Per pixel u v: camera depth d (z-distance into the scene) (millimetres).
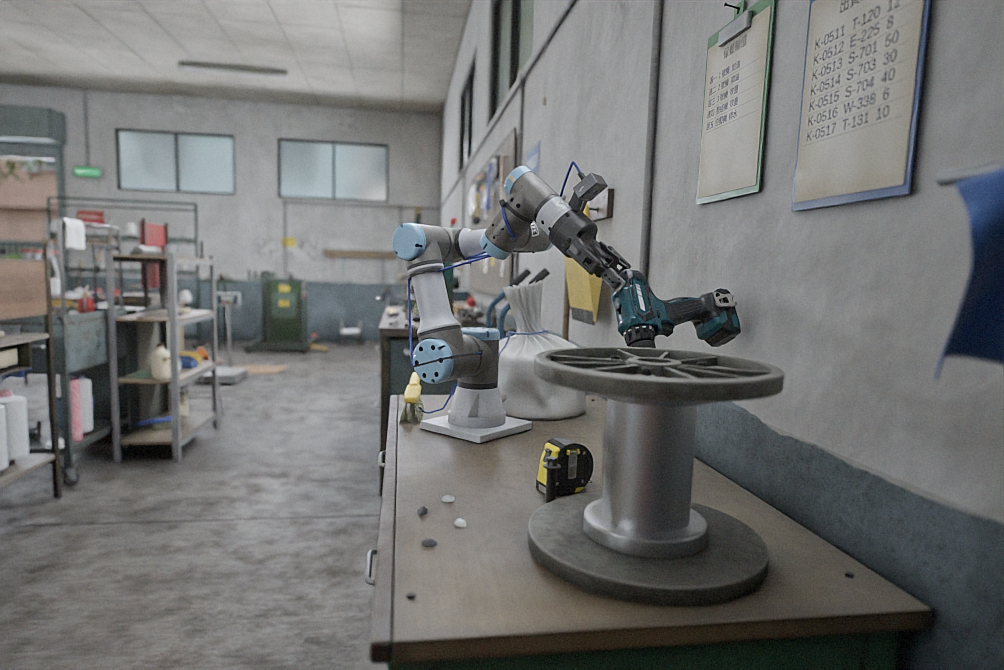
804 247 936
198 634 1984
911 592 734
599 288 1762
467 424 1353
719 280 1185
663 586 678
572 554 748
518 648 621
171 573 2367
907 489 741
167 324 4460
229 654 1887
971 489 659
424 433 1367
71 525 2765
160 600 2176
